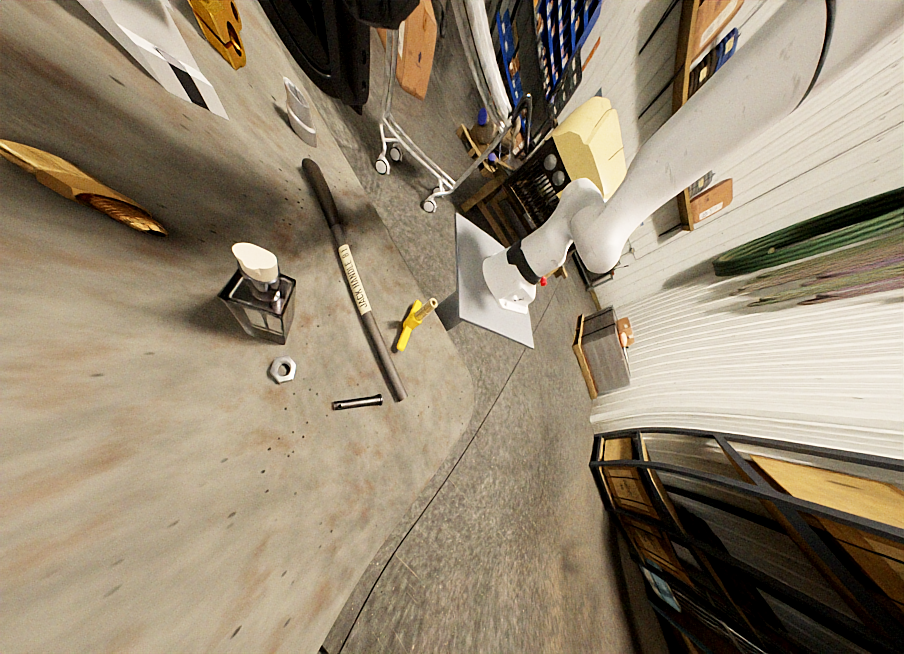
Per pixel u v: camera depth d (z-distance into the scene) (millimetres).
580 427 2911
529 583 1548
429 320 456
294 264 291
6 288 192
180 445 198
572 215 455
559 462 2284
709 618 3156
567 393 2779
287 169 316
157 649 187
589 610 2051
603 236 390
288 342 267
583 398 3216
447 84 2901
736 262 3552
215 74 301
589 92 3974
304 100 327
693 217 3761
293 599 219
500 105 1086
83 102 237
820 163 3573
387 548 949
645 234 4328
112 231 216
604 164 1276
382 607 878
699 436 2361
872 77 3360
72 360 191
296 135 342
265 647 209
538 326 2594
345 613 801
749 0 3396
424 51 1985
